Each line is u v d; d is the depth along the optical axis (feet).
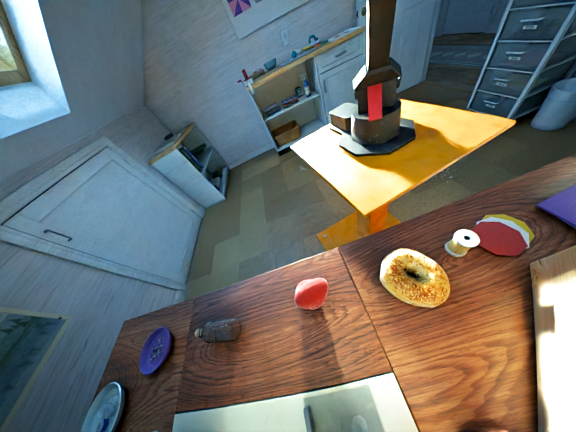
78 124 3.237
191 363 0.995
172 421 0.833
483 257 0.777
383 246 1.007
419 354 0.667
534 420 0.460
